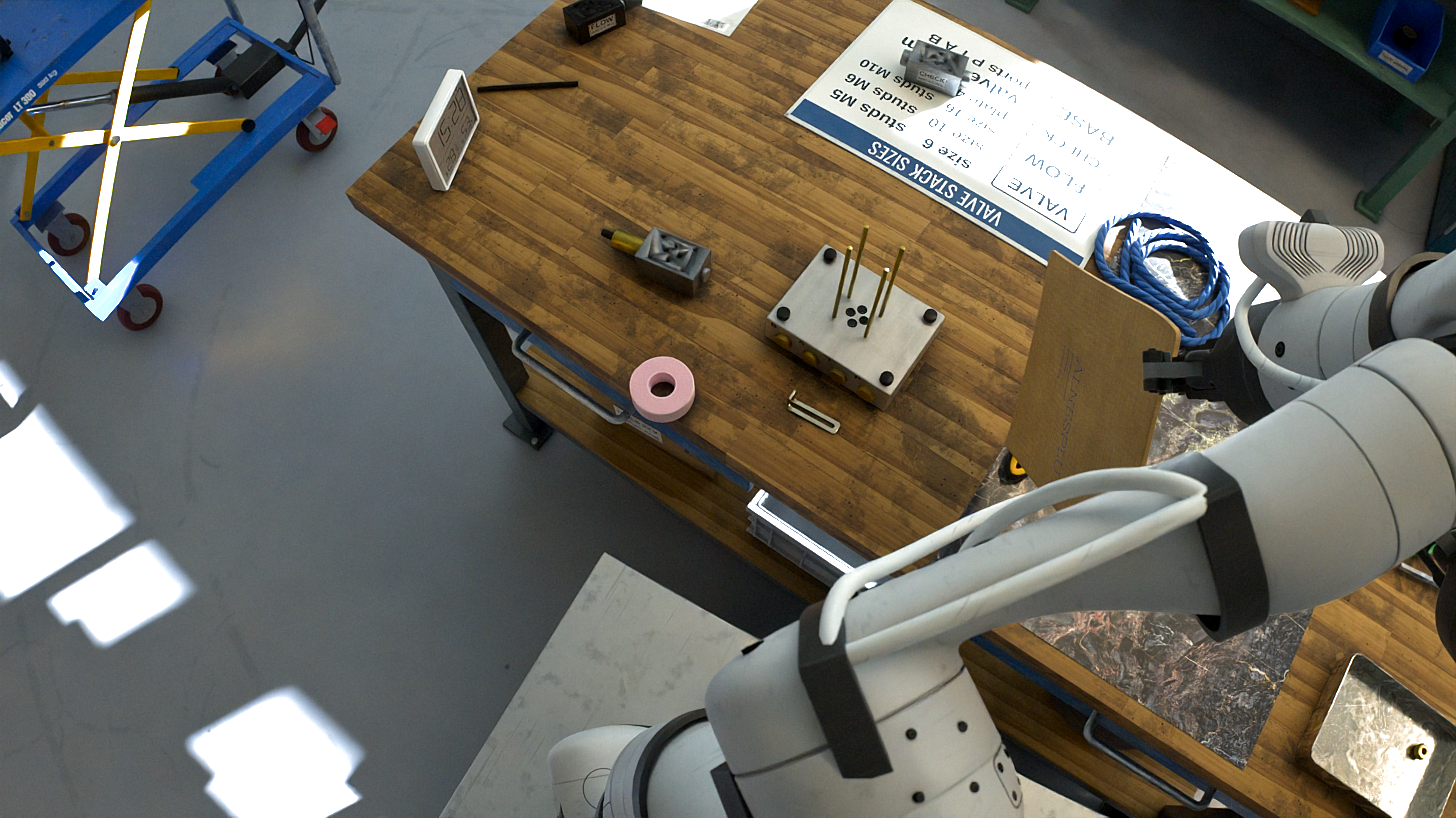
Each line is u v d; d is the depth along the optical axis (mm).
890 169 1096
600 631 981
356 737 1610
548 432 1863
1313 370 376
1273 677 847
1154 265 1049
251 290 2009
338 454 1845
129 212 2110
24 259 2056
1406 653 852
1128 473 265
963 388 980
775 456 947
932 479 938
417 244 1058
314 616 1704
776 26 1198
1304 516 245
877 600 282
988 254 1050
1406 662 848
